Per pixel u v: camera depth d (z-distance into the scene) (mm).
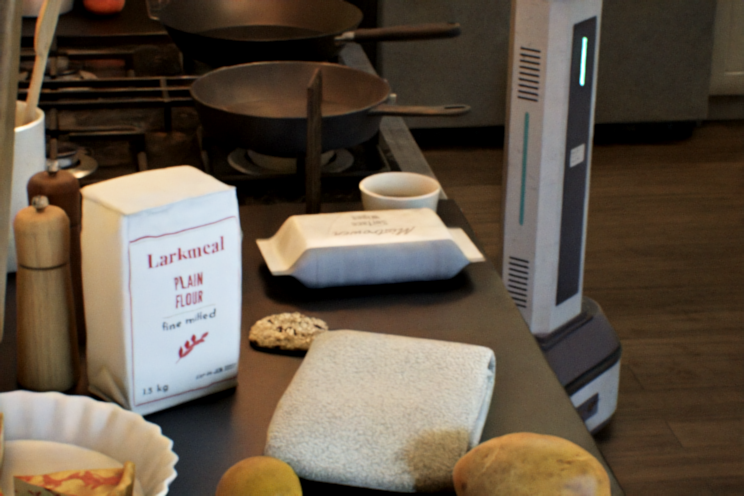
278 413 1537
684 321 4098
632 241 4544
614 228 4625
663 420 3648
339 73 2374
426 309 1850
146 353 1596
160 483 1432
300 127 2178
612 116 5170
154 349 1599
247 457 1555
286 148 2196
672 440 3570
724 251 4493
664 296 4228
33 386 1657
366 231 1902
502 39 5037
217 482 1514
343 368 1601
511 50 3189
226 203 1608
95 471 1456
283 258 1899
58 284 1629
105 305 1592
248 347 1759
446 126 5111
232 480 1412
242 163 2284
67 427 1558
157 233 1566
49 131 2358
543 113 3182
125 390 1608
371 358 1613
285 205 2119
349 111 2343
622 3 5047
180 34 2530
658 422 3640
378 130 2313
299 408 1537
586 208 3349
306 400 1546
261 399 1656
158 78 2487
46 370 1651
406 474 1489
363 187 2055
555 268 3305
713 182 4958
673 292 4250
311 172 2004
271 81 2386
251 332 1771
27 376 1657
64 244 1622
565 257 3322
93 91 2429
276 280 1913
